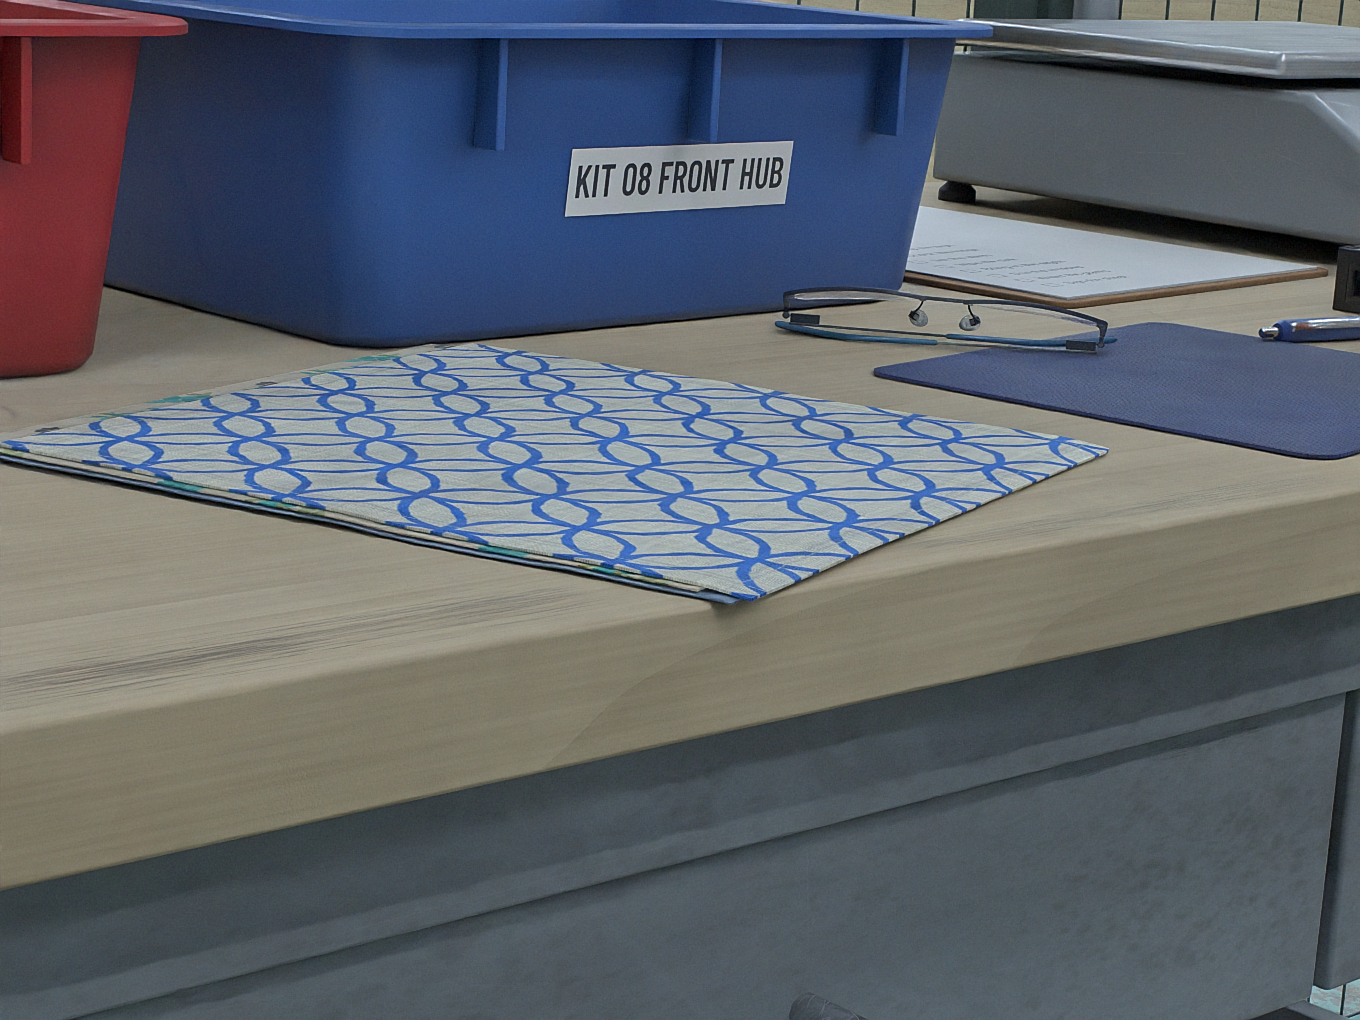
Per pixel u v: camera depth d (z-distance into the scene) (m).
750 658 0.713
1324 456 0.920
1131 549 0.809
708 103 1.082
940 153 1.599
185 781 0.604
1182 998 0.949
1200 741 0.925
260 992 0.684
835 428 0.911
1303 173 1.415
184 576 0.696
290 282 1.035
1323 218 1.409
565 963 0.751
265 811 0.620
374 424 0.872
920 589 0.751
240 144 1.039
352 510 0.757
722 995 0.795
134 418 0.860
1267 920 0.974
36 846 0.582
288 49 1.004
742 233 1.134
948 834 0.848
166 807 0.602
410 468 0.812
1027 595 0.781
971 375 1.033
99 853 0.593
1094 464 0.894
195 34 1.045
